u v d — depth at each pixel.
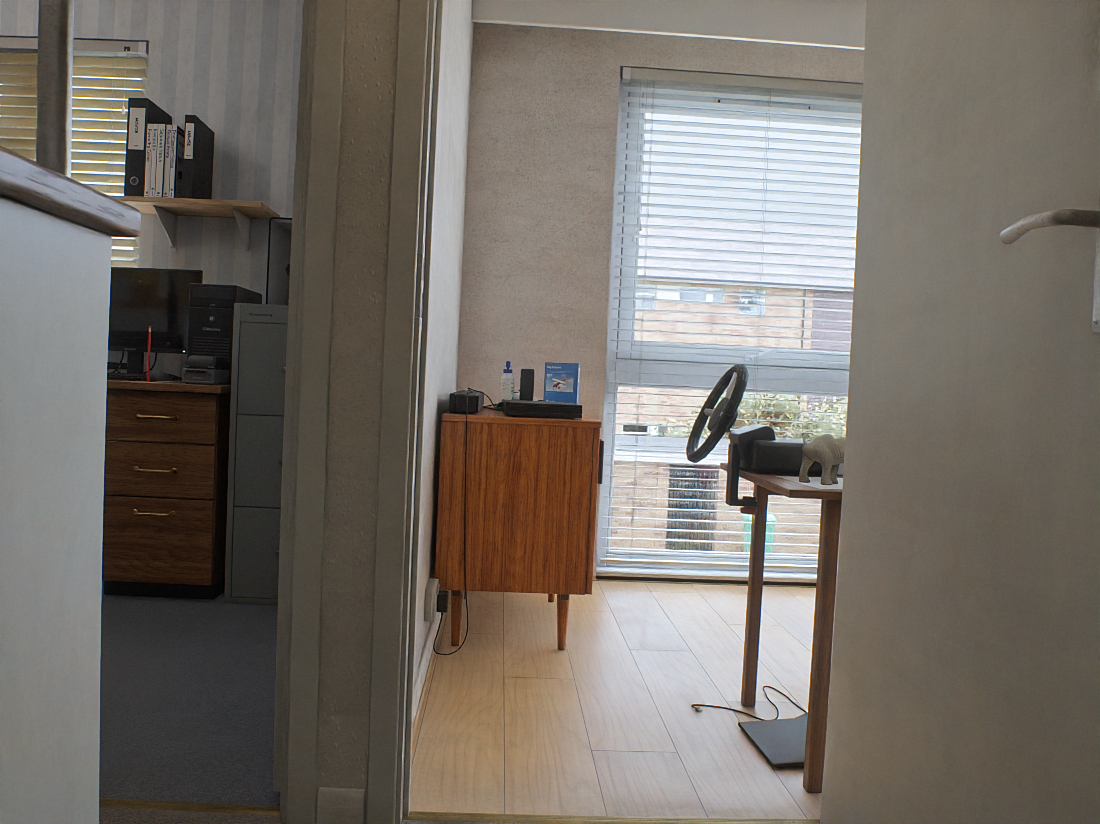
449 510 2.714
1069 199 1.027
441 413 2.950
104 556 3.189
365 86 1.641
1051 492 1.040
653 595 3.684
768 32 3.657
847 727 1.607
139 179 3.515
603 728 2.235
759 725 2.255
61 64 0.679
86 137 3.818
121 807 1.697
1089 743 0.945
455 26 2.733
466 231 3.858
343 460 1.662
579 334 3.894
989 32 1.216
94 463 0.661
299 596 1.651
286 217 3.451
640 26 3.634
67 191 0.567
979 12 1.244
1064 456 1.018
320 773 1.679
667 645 2.981
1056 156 1.055
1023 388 1.108
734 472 2.240
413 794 1.829
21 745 0.566
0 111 3.790
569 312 3.889
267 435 3.218
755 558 2.419
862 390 1.618
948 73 1.333
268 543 3.231
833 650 1.695
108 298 0.672
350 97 1.640
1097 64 0.980
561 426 2.721
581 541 2.735
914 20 1.454
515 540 2.726
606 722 2.276
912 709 1.361
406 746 1.725
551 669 2.678
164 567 3.199
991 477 1.173
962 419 1.256
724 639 3.080
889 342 1.511
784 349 3.993
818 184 3.950
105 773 1.836
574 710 2.350
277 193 3.817
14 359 0.543
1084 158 1.001
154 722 2.120
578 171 3.871
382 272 1.653
